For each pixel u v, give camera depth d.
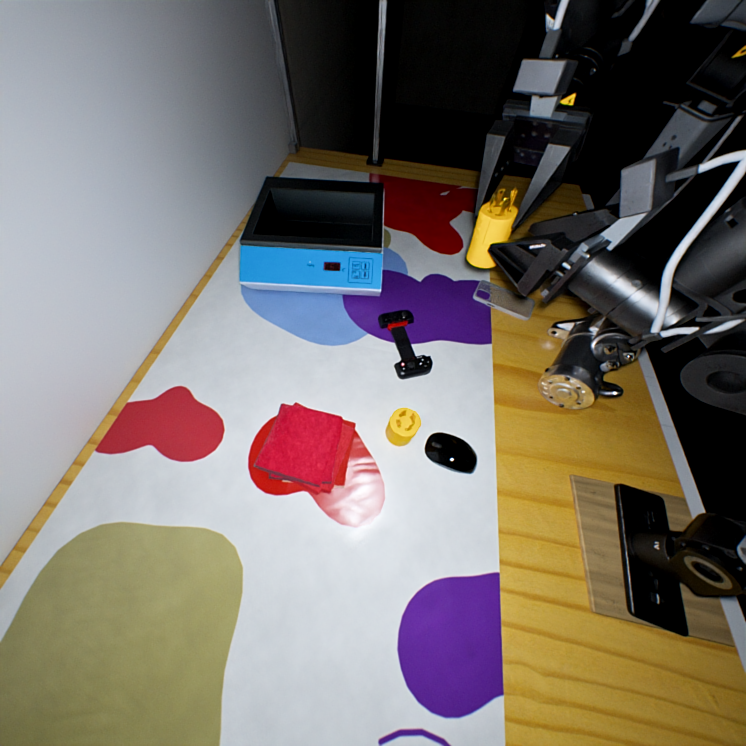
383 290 0.678
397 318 0.598
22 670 0.343
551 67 0.244
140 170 0.482
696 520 0.344
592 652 0.368
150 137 0.488
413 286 0.688
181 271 0.614
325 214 0.723
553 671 0.358
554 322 0.618
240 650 0.357
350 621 0.375
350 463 0.476
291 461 0.455
